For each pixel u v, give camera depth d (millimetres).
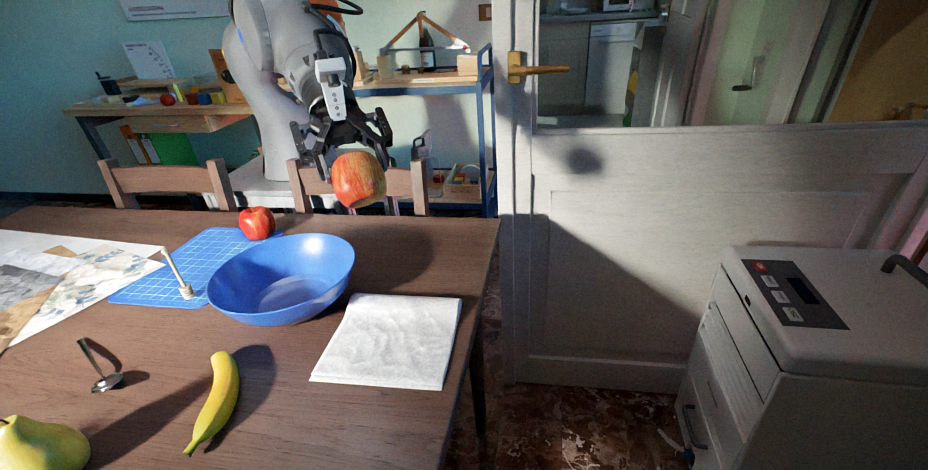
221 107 2049
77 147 2994
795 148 957
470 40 2178
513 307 1319
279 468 505
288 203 1253
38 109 2876
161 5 2341
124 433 562
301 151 580
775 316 785
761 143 962
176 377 640
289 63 626
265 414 572
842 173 972
